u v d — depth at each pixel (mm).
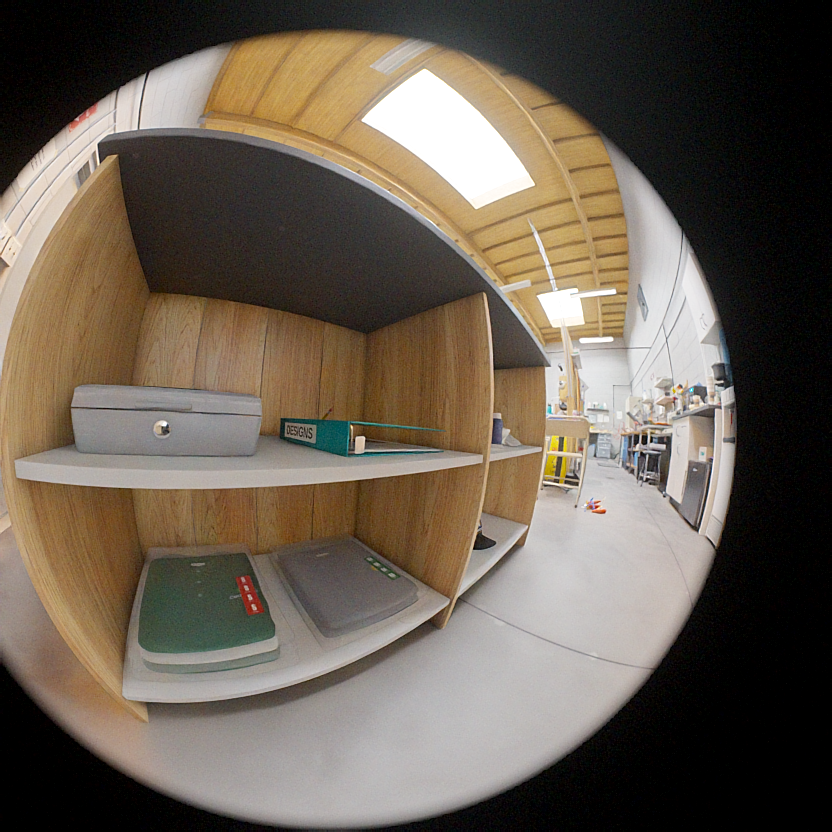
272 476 230
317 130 1381
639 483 1381
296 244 367
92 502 263
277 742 152
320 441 410
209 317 571
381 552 729
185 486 188
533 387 884
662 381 1097
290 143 1601
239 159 157
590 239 1447
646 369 1955
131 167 101
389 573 544
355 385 830
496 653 328
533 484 866
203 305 557
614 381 4108
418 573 582
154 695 136
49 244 68
